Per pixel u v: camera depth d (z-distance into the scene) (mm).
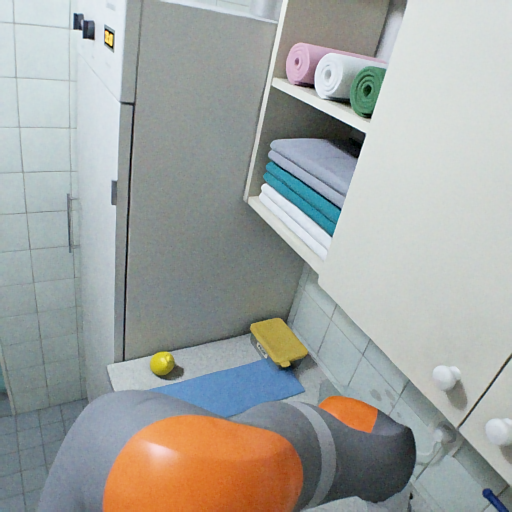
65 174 1398
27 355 1726
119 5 724
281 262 1273
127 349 1160
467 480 877
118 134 825
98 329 1349
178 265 1084
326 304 1258
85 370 1895
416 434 998
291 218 924
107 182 962
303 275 1346
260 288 1292
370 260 670
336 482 489
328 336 1265
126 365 1161
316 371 1293
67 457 356
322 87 771
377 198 643
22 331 1650
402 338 628
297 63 847
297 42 874
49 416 1911
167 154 899
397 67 579
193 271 1120
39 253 1507
